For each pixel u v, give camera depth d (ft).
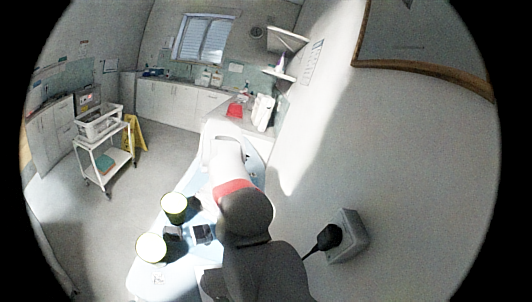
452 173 0.219
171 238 1.166
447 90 0.237
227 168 0.715
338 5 1.465
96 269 1.206
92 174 2.938
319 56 2.116
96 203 2.772
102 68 4.934
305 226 1.304
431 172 0.337
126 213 3.260
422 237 0.276
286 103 3.864
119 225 2.800
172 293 0.710
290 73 4.625
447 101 0.249
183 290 0.781
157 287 0.691
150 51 7.965
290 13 6.953
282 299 0.249
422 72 0.369
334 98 1.419
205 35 8.196
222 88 8.714
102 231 2.254
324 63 1.854
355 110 1.029
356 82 1.051
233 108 4.925
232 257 0.368
